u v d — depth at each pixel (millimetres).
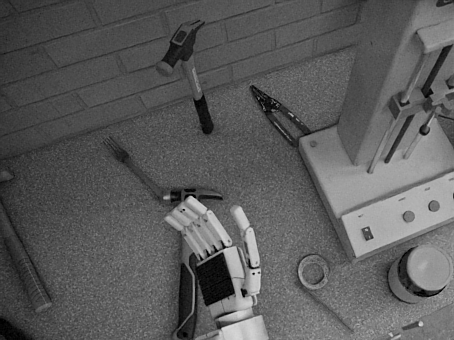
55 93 957
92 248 1015
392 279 962
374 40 718
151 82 1048
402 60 686
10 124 985
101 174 1073
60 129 1067
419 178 1049
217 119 1138
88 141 1099
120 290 988
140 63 979
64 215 1036
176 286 997
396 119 789
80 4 791
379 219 976
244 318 626
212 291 652
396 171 1051
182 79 1083
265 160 1108
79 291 983
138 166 1085
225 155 1107
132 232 1031
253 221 1055
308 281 1016
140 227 1036
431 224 996
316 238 1050
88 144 1097
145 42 931
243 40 1046
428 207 996
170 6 874
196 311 965
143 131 1116
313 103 1168
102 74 962
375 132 904
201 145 1112
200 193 1041
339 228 1007
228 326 600
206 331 969
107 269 1001
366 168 1050
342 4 1073
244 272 641
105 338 954
